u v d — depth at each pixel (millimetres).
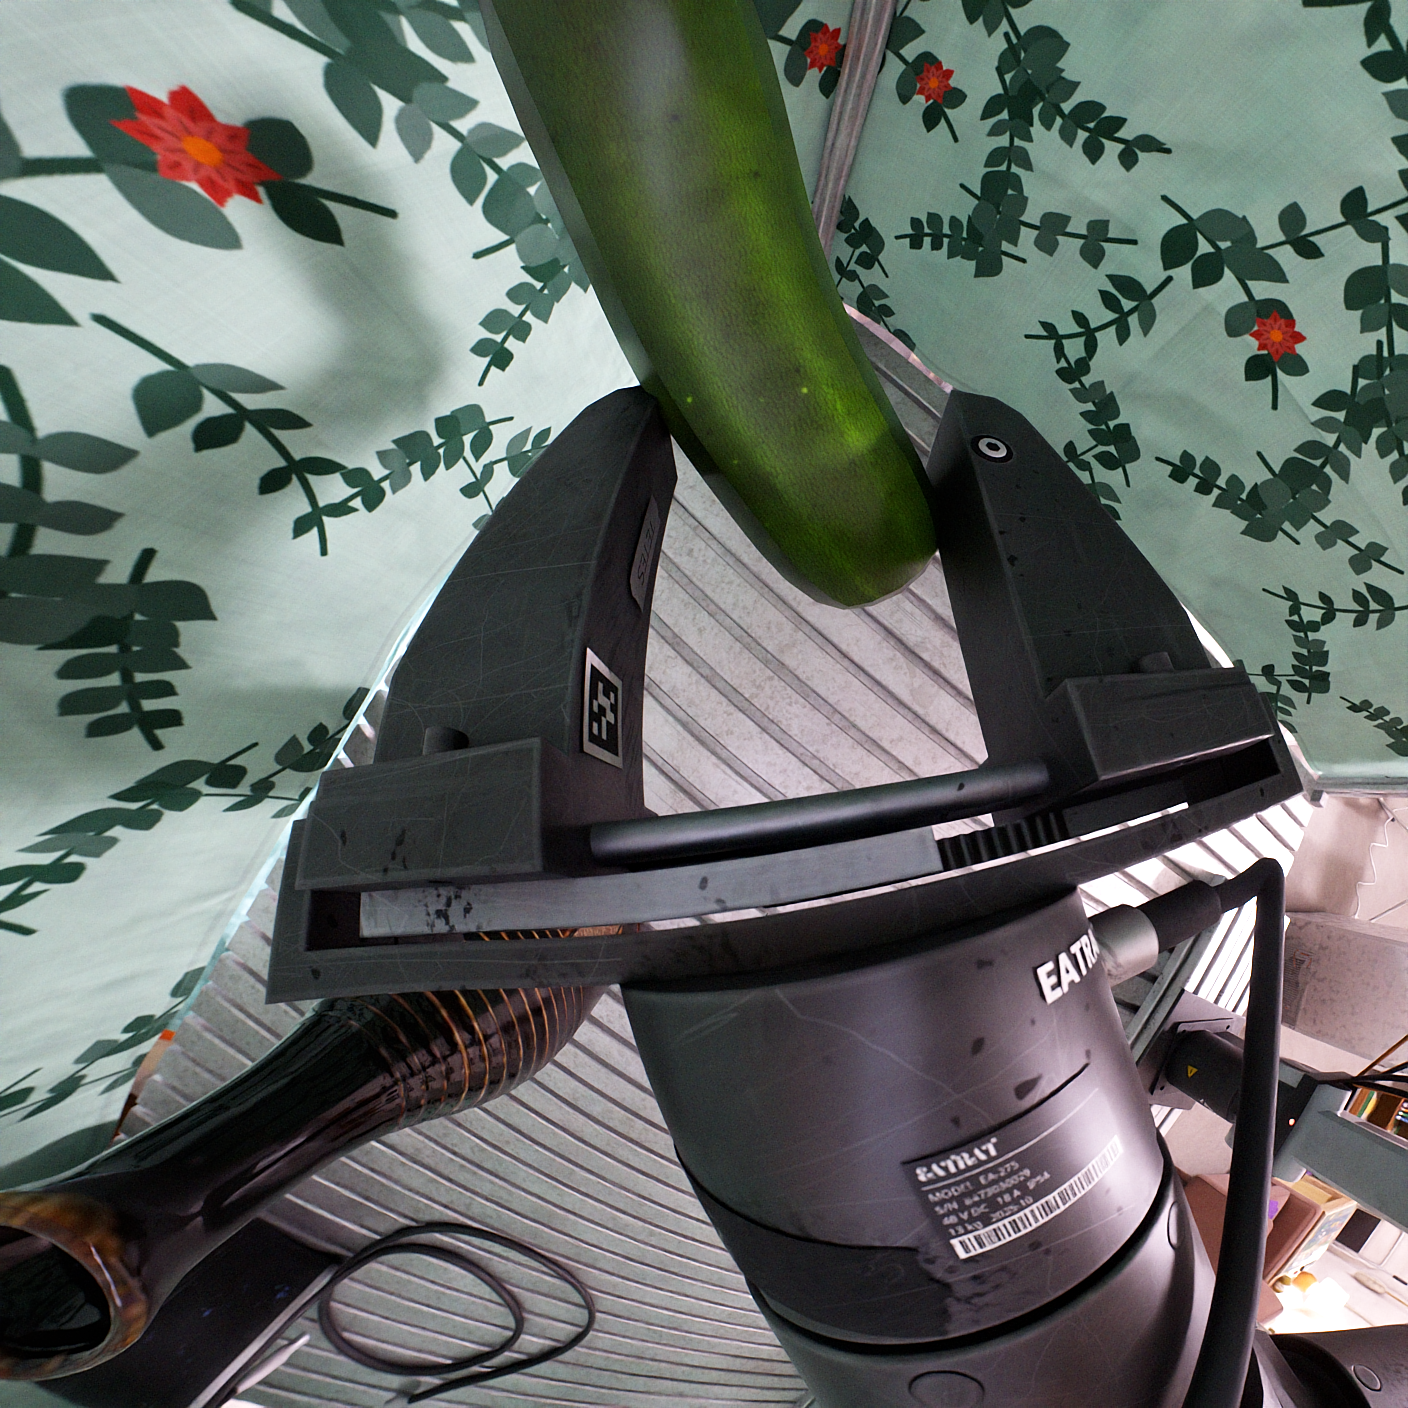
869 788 53
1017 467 80
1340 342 204
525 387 145
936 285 301
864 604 91
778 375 57
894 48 102
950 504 87
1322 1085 255
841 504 73
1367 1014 1267
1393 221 121
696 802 273
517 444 172
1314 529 329
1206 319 238
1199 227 183
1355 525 304
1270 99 94
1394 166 94
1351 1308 841
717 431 58
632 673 54
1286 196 140
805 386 60
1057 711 59
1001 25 87
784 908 291
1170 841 60
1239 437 302
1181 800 87
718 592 291
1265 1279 940
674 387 50
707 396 53
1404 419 216
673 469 70
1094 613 72
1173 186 168
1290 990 1597
